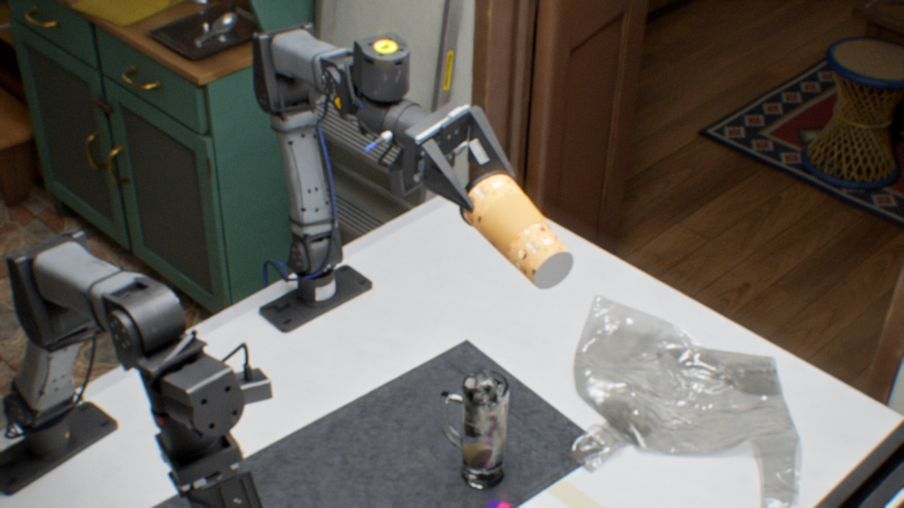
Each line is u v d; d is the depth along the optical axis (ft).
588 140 9.891
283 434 5.918
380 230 7.263
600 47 9.411
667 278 11.638
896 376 7.168
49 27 10.147
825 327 11.145
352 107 5.291
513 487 5.680
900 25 12.728
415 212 7.419
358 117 5.204
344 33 9.413
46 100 11.072
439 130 5.022
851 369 10.711
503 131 8.891
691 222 12.368
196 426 4.043
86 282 4.327
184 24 9.519
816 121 13.965
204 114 9.253
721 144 13.533
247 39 9.333
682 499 5.675
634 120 13.900
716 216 12.465
